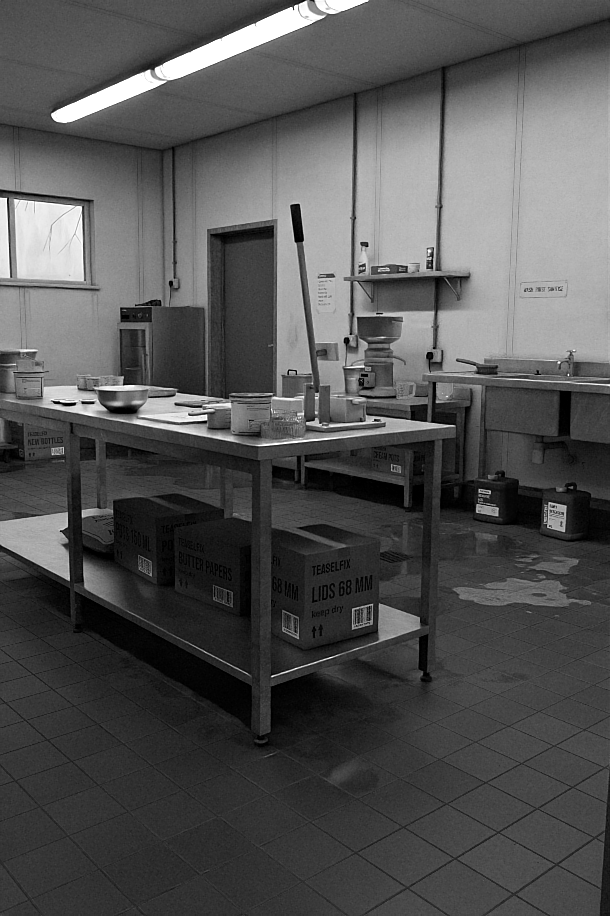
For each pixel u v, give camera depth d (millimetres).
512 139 5297
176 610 2914
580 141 4947
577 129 4955
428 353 5881
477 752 2358
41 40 5192
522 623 3404
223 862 1861
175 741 2404
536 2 4518
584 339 5037
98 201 7994
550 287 5179
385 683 2813
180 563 3082
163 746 2375
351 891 1769
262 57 5476
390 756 2331
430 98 5762
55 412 3148
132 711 2590
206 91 6273
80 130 7553
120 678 2833
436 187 5789
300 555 2533
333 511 5471
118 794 2128
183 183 8131
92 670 2897
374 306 6334
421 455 5695
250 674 2380
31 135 7514
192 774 2227
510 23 4829
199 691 2737
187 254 8184
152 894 1754
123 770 2244
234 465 2358
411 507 5618
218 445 2351
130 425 2722
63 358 7951
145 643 3149
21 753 2328
